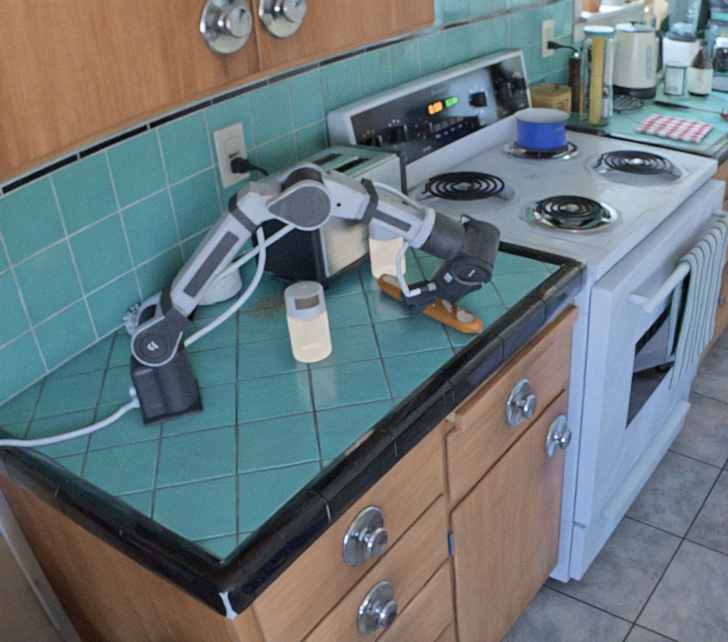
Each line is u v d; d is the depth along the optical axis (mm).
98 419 1108
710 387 2742
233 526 937
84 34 755
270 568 912
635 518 2258
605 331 1530
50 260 1136
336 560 1072
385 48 1628
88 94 795
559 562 2005
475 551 1484
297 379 1169
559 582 2082
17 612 1310
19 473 1028
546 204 1626
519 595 1795
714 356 2894
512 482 1527
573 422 1709
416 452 1164
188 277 990
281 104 1439
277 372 1185
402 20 1210
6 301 1092
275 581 963
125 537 924
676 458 2453
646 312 1704
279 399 1132
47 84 744
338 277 1378
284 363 1203
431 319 1293
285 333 1272
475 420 1252
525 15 2049
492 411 1341
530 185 1763
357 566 1126
